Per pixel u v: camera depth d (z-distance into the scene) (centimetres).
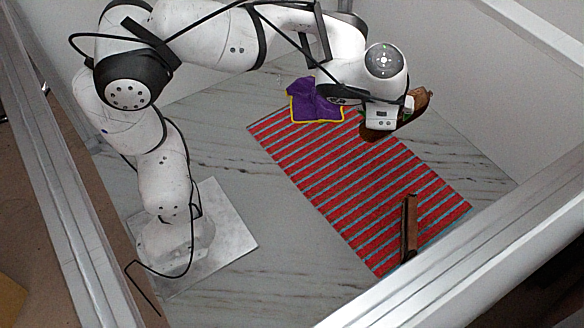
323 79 84.4
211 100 159.9
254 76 167.5
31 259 198.6
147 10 75.6
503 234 40.8
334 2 170.3
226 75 164.8
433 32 140.5
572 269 197.0
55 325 181.3
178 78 153.0
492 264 39.0
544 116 119.1
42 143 48.1
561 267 162.7
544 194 44.5
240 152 145.8
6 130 243.9
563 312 134.4
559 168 45.3
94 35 66.0
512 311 185.8
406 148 146.6
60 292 189.6
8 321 178.3
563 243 97.1
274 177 139.9
